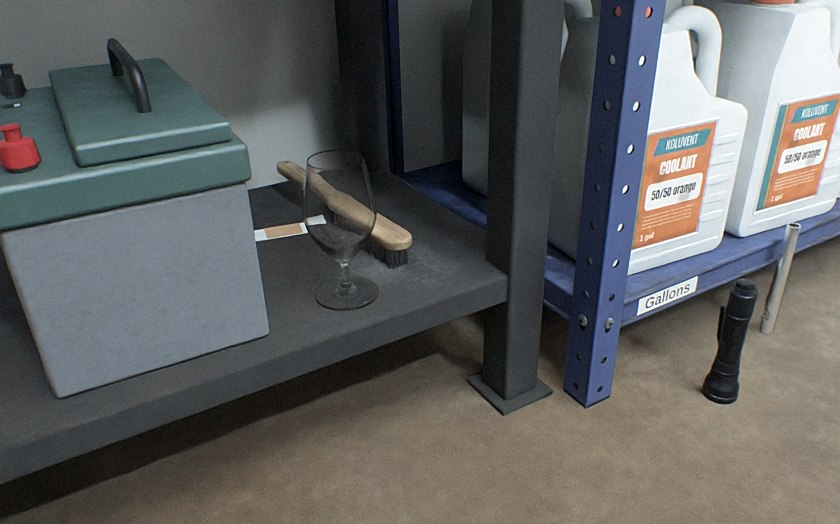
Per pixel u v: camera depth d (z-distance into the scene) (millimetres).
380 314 609
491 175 643
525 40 556
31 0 719
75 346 500
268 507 622
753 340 835
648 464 660
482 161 902
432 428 709
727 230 818
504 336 700
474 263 688
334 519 609
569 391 748
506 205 635
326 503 625
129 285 501
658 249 737
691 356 809
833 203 862
